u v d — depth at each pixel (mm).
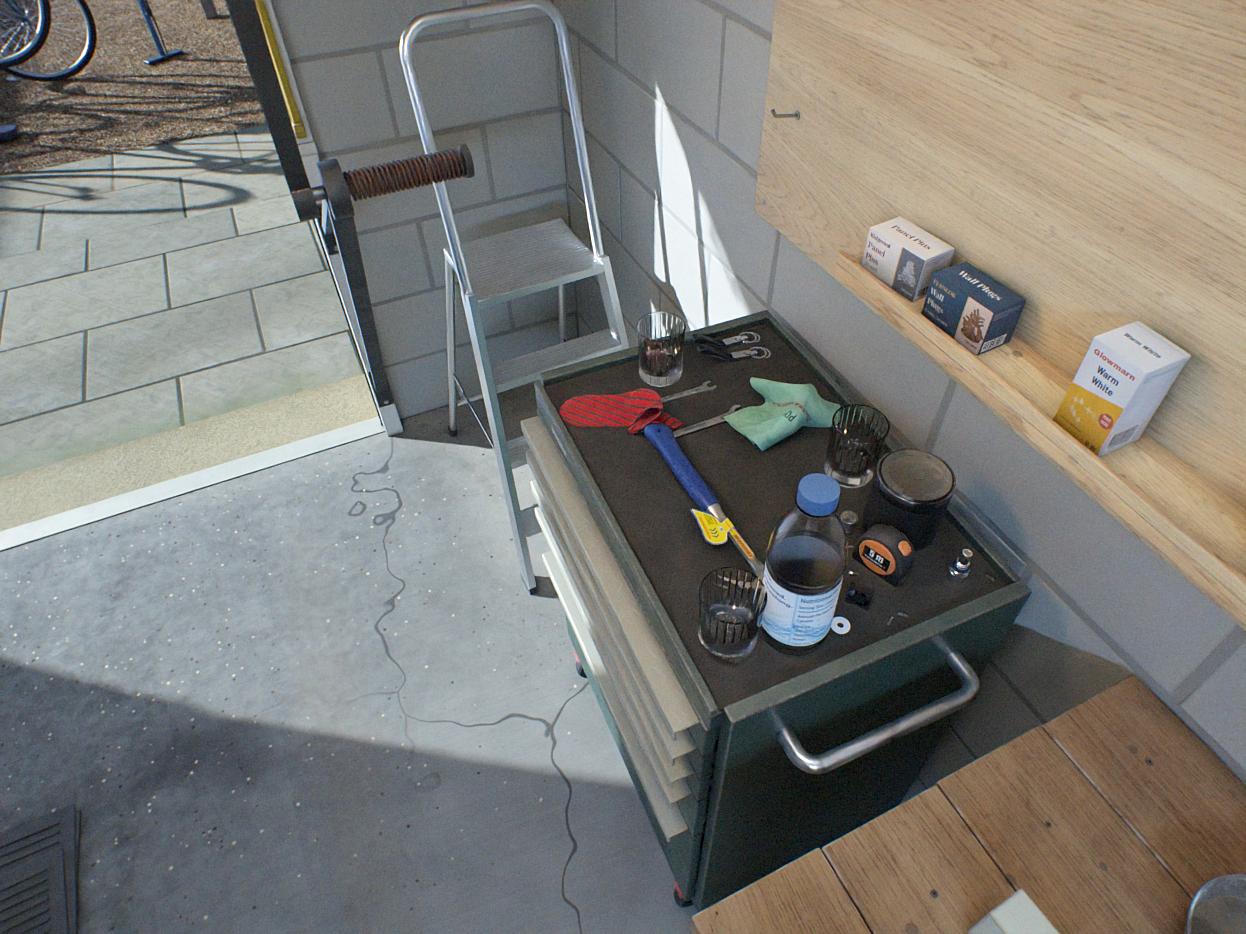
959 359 897
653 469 1177
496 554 2221
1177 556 719
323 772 1794
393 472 2445
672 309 1903
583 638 1451
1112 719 916
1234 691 845
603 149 1976
